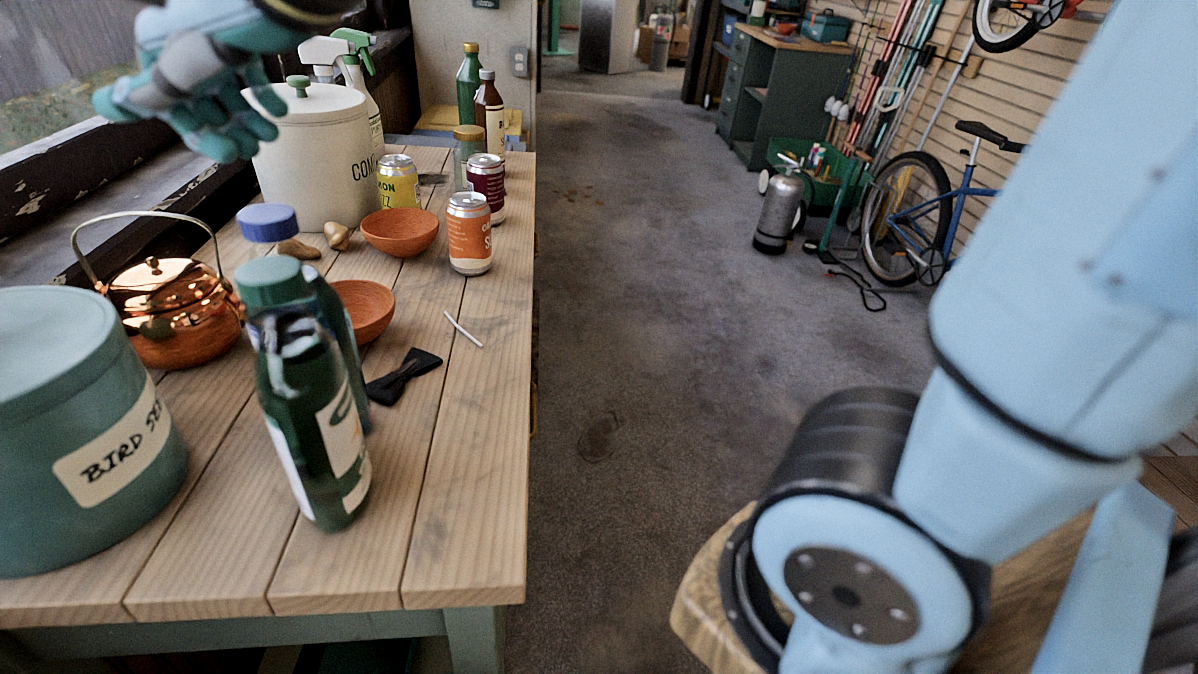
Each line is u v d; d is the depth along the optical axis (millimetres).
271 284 362
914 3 3063
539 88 5303
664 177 3735
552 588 1322
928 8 2916
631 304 2390
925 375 2175
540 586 1324
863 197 2987
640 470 1644
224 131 382
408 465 556
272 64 1277
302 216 909
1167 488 1465
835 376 2113
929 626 266
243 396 611
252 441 562
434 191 1119
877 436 302
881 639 284
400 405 623
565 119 4660
